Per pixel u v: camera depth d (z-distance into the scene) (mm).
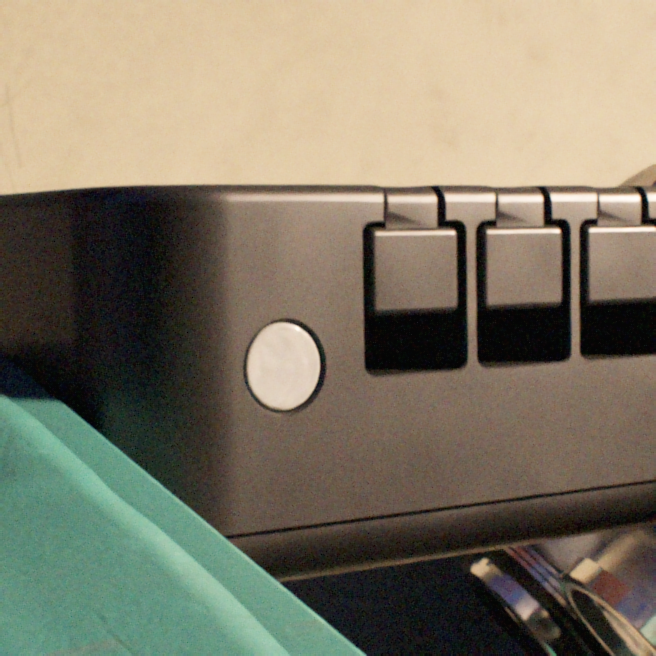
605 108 346
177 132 326
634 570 236
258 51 330
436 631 334
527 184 342
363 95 335
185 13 327
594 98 346
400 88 337
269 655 60
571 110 345
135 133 324
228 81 329
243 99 329
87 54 323
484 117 340
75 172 322
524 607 270
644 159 348
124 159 324
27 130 320
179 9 327
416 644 333
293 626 64
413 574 334
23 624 63
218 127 328
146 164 325
